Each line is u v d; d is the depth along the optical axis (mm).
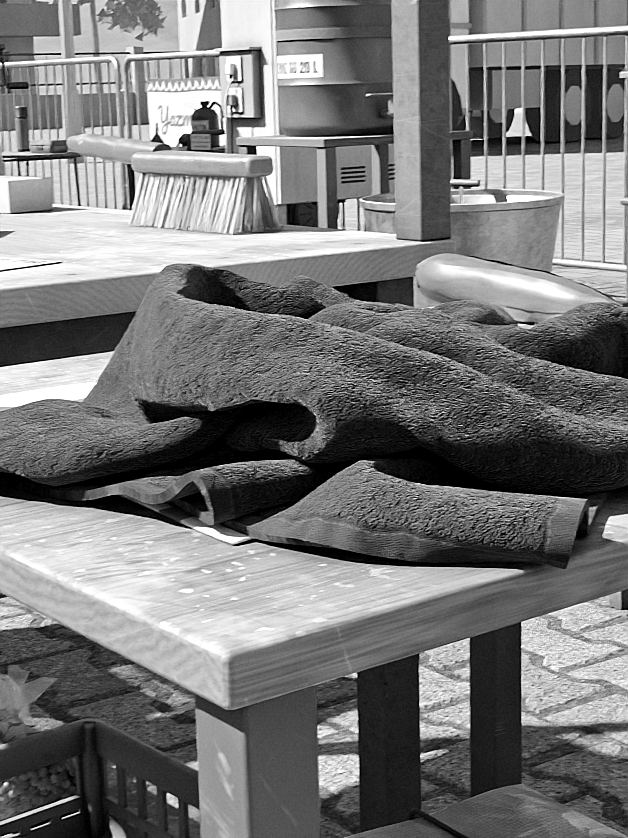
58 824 1489
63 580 518
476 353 606
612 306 709
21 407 644
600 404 606
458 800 2067
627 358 706
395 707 1227
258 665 451
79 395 812
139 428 600
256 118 5566
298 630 461
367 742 1245
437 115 1141
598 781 2111
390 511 521
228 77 5587
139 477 597
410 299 1174
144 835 1451
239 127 5656
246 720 472
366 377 563
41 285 966
